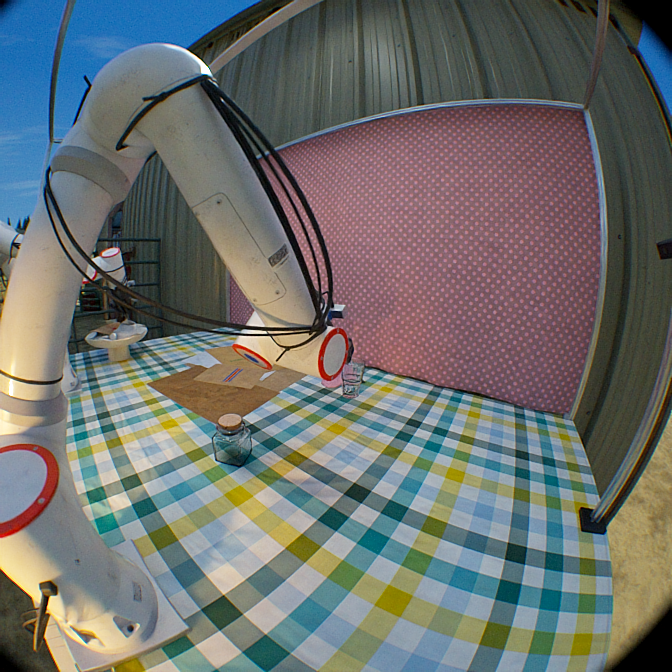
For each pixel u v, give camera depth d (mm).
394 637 150
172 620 141
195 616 163
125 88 115
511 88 586
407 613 181
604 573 104
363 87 977
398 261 909
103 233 5577
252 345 405
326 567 260
